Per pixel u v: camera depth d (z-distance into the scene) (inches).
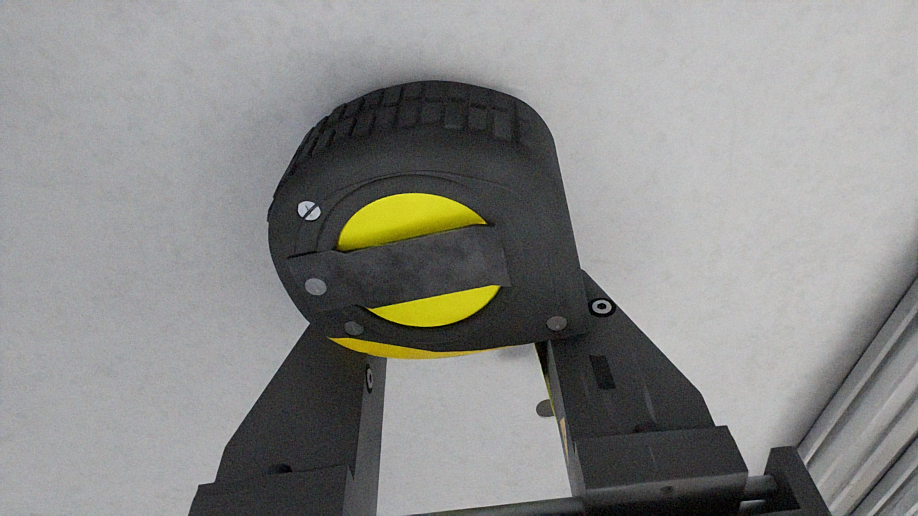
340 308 6.72
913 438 10.40
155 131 7.49
